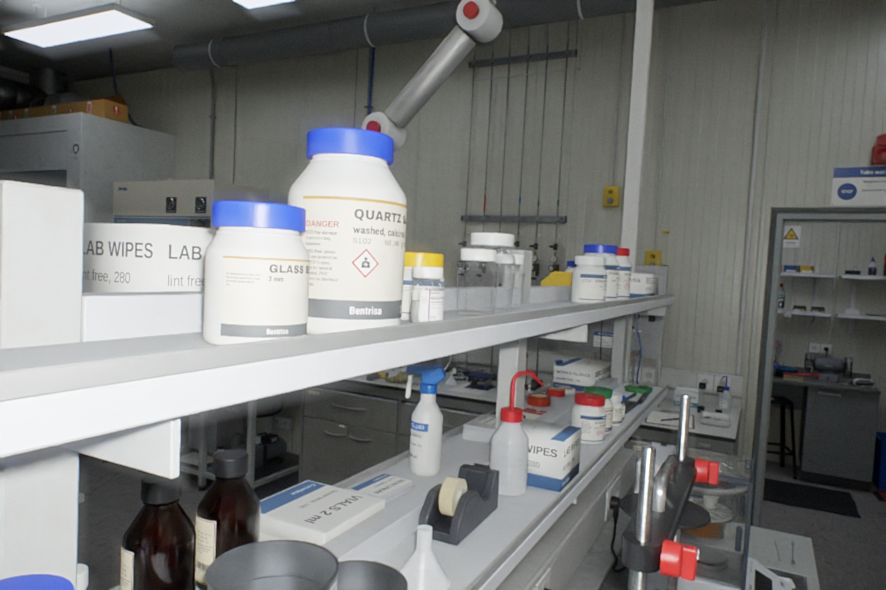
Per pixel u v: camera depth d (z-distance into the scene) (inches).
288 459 189.67
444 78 71.81
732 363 141.47
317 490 34.85
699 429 118.50
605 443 53.54
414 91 71.99
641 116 83.00
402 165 179.03
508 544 32.88
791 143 135.12
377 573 26.50
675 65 145.31
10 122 206.71
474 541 33.04
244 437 209.25
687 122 144.45
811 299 226.10
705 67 142.43
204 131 213.97
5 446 9.83
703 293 143.84
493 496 36.51
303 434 158.29
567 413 60.08
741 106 139.31
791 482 209.12
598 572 63.77
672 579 30.84
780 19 135.46
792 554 70.02
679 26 144.70
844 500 192.92
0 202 14.79
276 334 16.93
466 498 33.01
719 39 140.98
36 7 173.89
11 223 14.88
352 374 18.09
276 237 17.01
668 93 146.16
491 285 167.51
